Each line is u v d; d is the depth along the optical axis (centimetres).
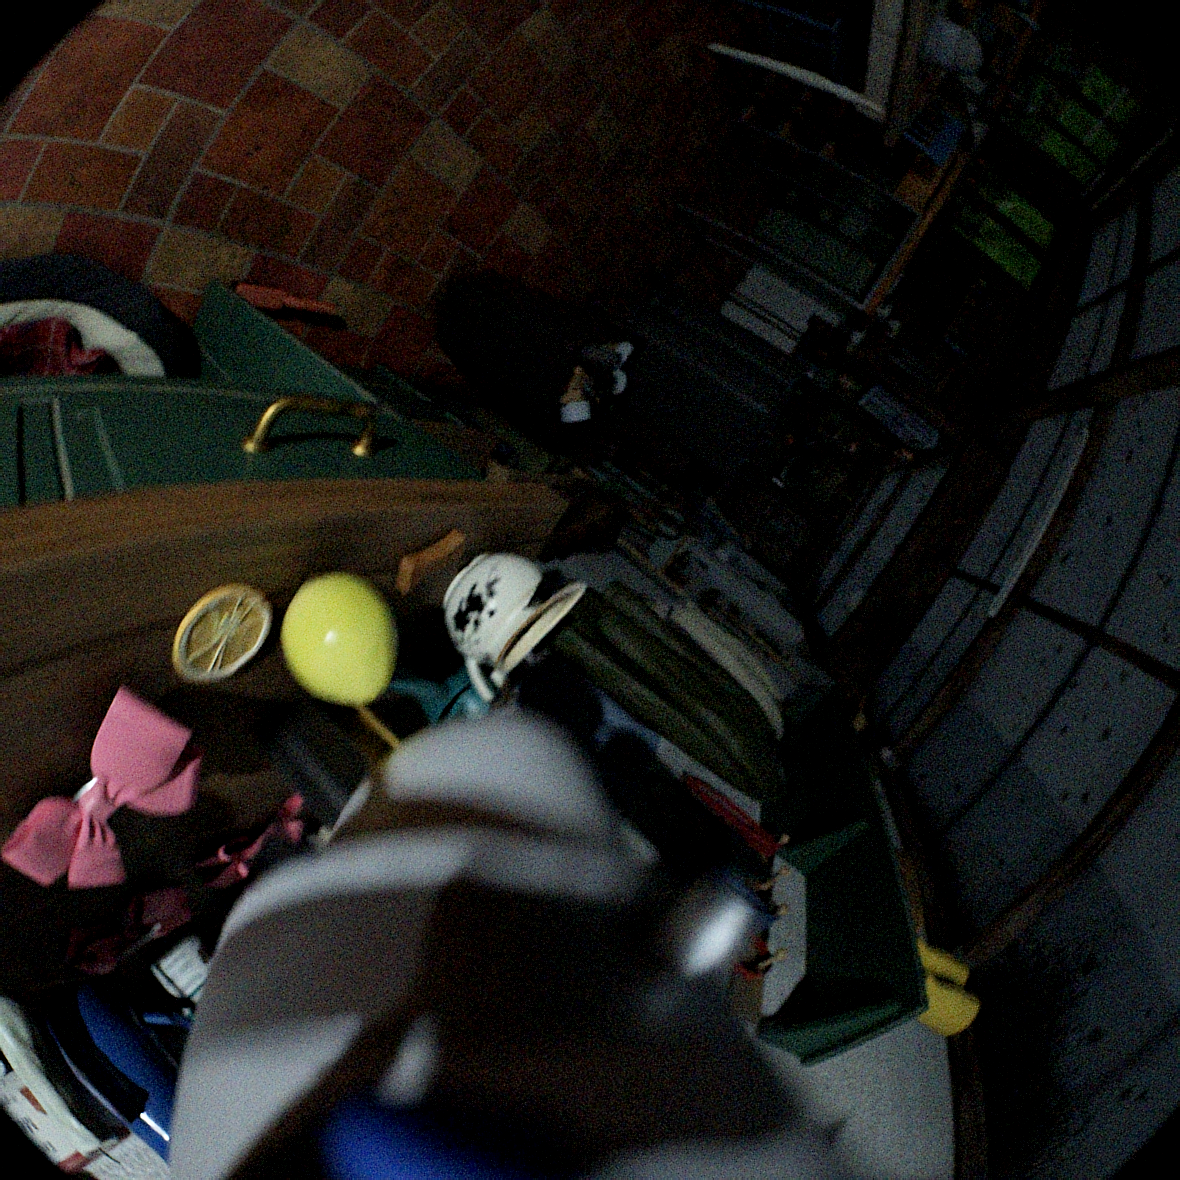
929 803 173.3
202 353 60.6
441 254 103.2
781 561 636.8
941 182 122.1
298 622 17.6
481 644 33.6
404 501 24.6
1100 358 152.1
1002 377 236.3
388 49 42.9
